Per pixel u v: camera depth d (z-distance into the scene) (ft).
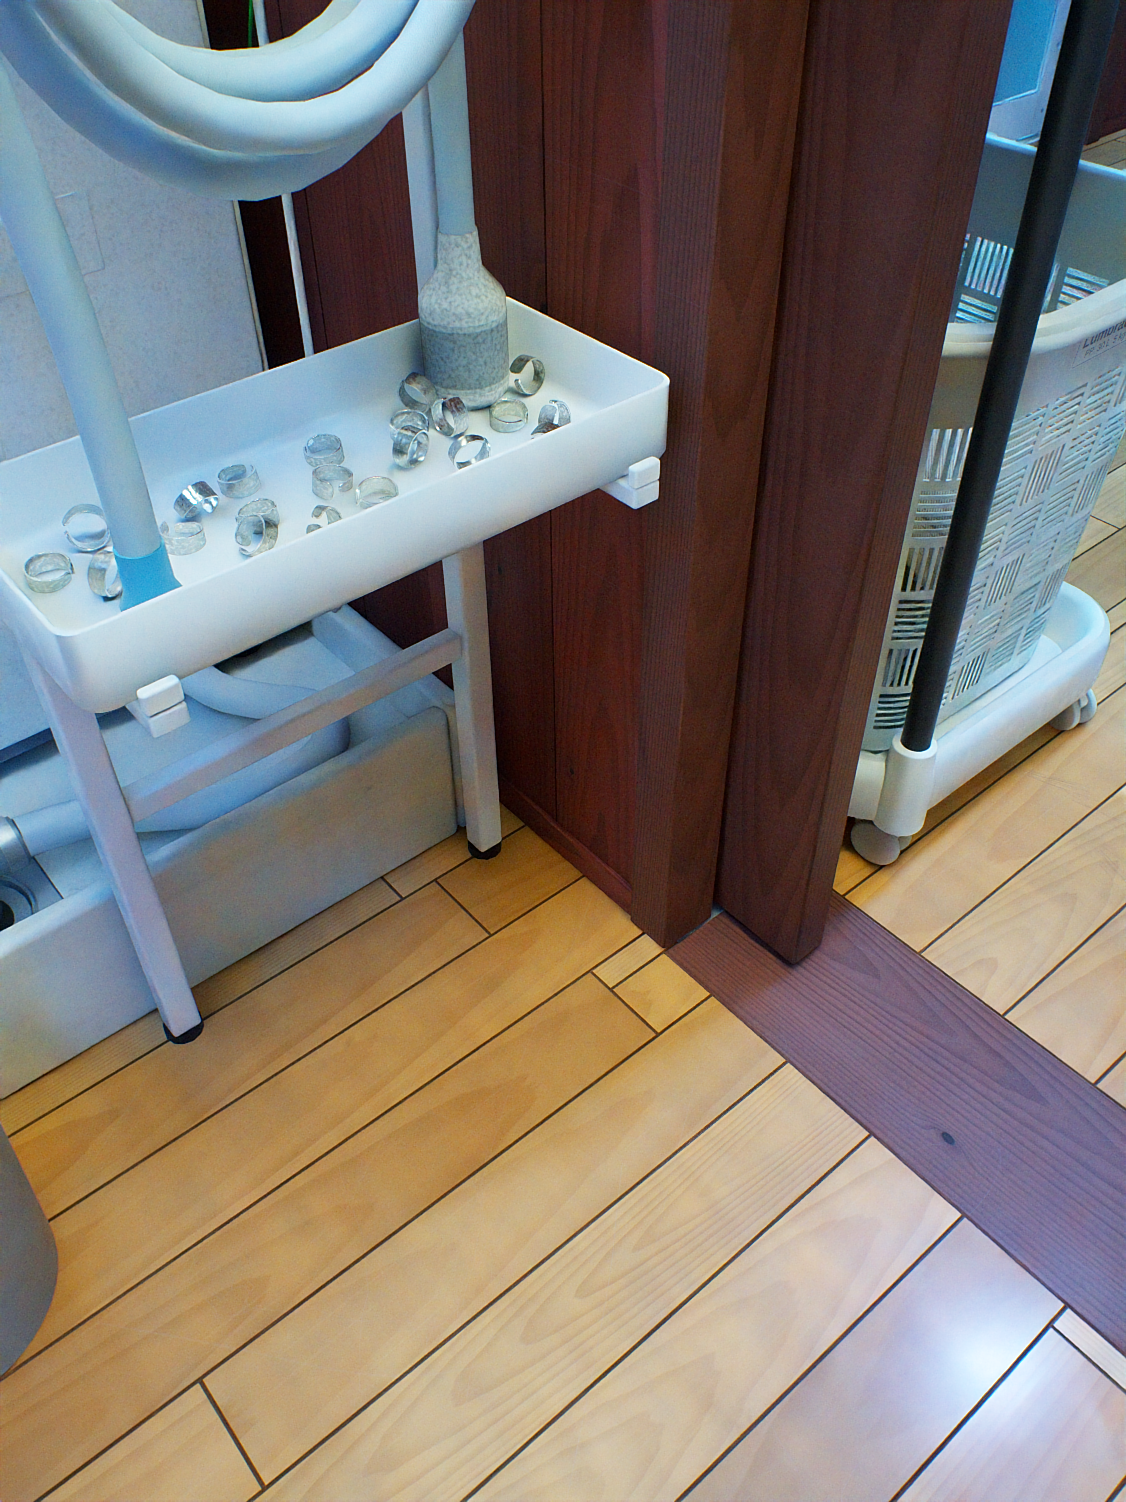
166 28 2.501
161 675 1.726
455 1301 2.490
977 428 2.452
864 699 2.544
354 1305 2.487
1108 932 3.153
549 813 3.339
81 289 1.455
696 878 3.036
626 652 2.698
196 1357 2.417
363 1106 2.817
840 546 2.294
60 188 2.528
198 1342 2.438
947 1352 2.403
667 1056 2.903
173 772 2.536
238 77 1.572
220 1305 2.490
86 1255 2.570
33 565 1.928
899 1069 2.868
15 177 1.345
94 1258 2.565
